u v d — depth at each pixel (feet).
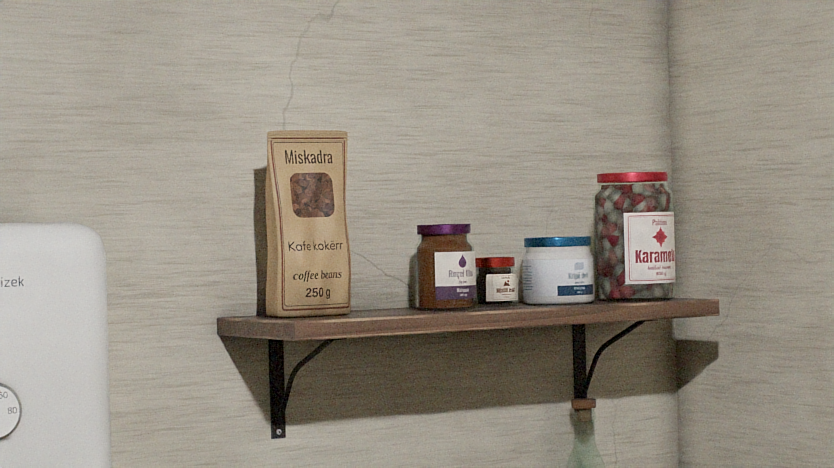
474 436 8.698
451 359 8.641
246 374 8.124
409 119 8.534
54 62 7.705
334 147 7.935
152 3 7.921
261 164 8.162
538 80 8.889
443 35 8.631
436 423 8.598
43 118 7.679
